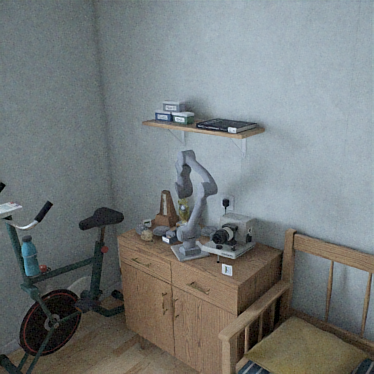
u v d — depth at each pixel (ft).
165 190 7.805
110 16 8.122
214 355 6.664
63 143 8.431
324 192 6.138
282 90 6.134
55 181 8.466
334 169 5.937
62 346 8.147
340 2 5.270
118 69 8.392
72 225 9.021
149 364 8.018
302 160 6.232
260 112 6.484
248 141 6.783
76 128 8.598
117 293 10.068
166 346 7.496
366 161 5.605
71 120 8.466
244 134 6.074
